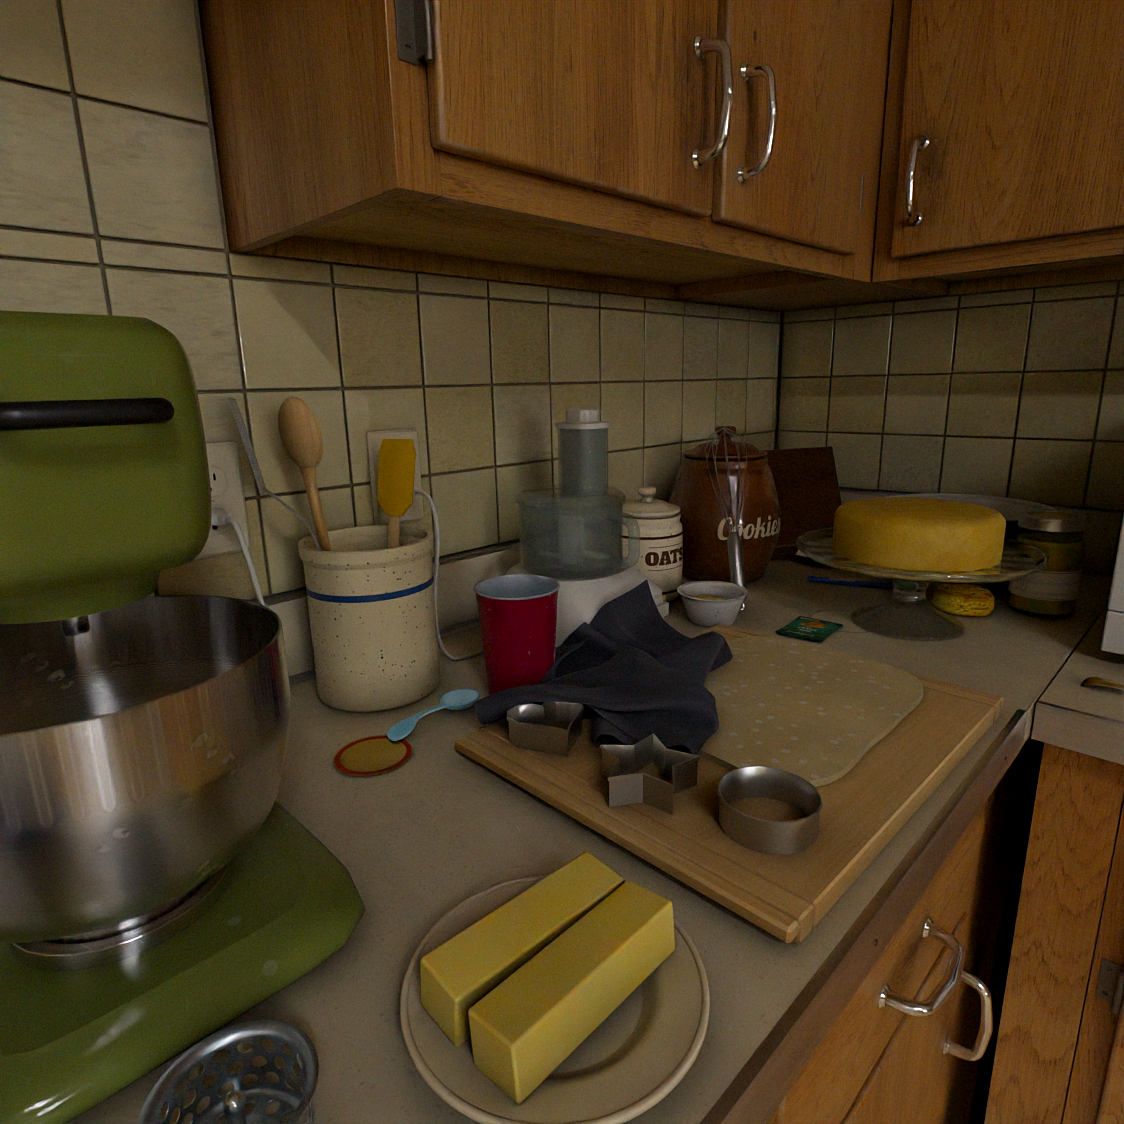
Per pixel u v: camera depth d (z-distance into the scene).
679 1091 0.329
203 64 0.656
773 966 0.397
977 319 1.214
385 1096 0.330
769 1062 0.342
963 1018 0.915
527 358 0.986
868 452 1.386
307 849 0.456
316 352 0.770
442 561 0.920
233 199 0.671
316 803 0.564
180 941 0.378
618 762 0.532
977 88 0.901
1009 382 1.198
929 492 1.321
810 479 1.360
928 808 0.538
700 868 0.450
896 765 0.564
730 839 0.478
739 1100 0.324
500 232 0.746
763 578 1.168
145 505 0.323
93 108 0.599
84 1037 0.325
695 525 1.105
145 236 0.640
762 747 0.584
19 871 0.303
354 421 0.814
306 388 0.773
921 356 1.287
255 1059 0.350
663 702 0.620
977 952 0.914
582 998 0.334
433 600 0.755
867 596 1.059
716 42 0.650
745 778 0.521
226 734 0.348
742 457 1.088
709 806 0.515
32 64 0.567
